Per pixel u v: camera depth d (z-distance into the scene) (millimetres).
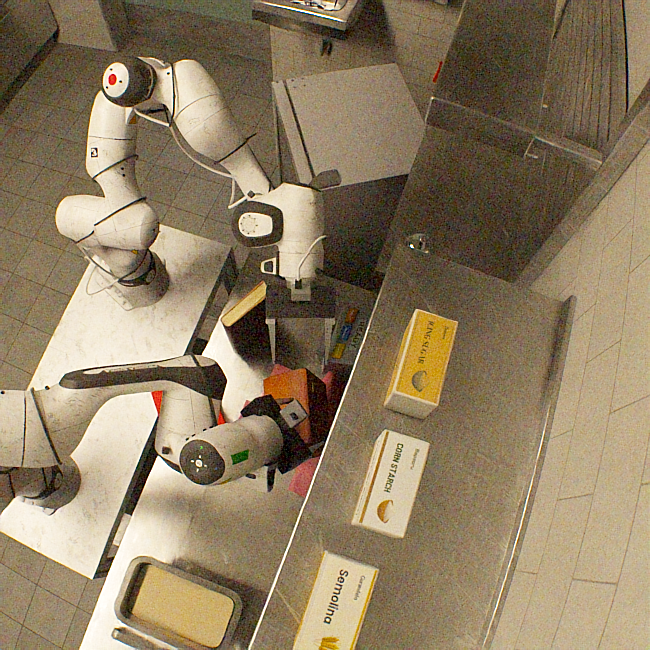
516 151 842
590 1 1182
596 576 483
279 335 1370
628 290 653
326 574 635
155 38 2965
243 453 786
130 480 1311
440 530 748
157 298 1475
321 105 1701
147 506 1213
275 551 1186
